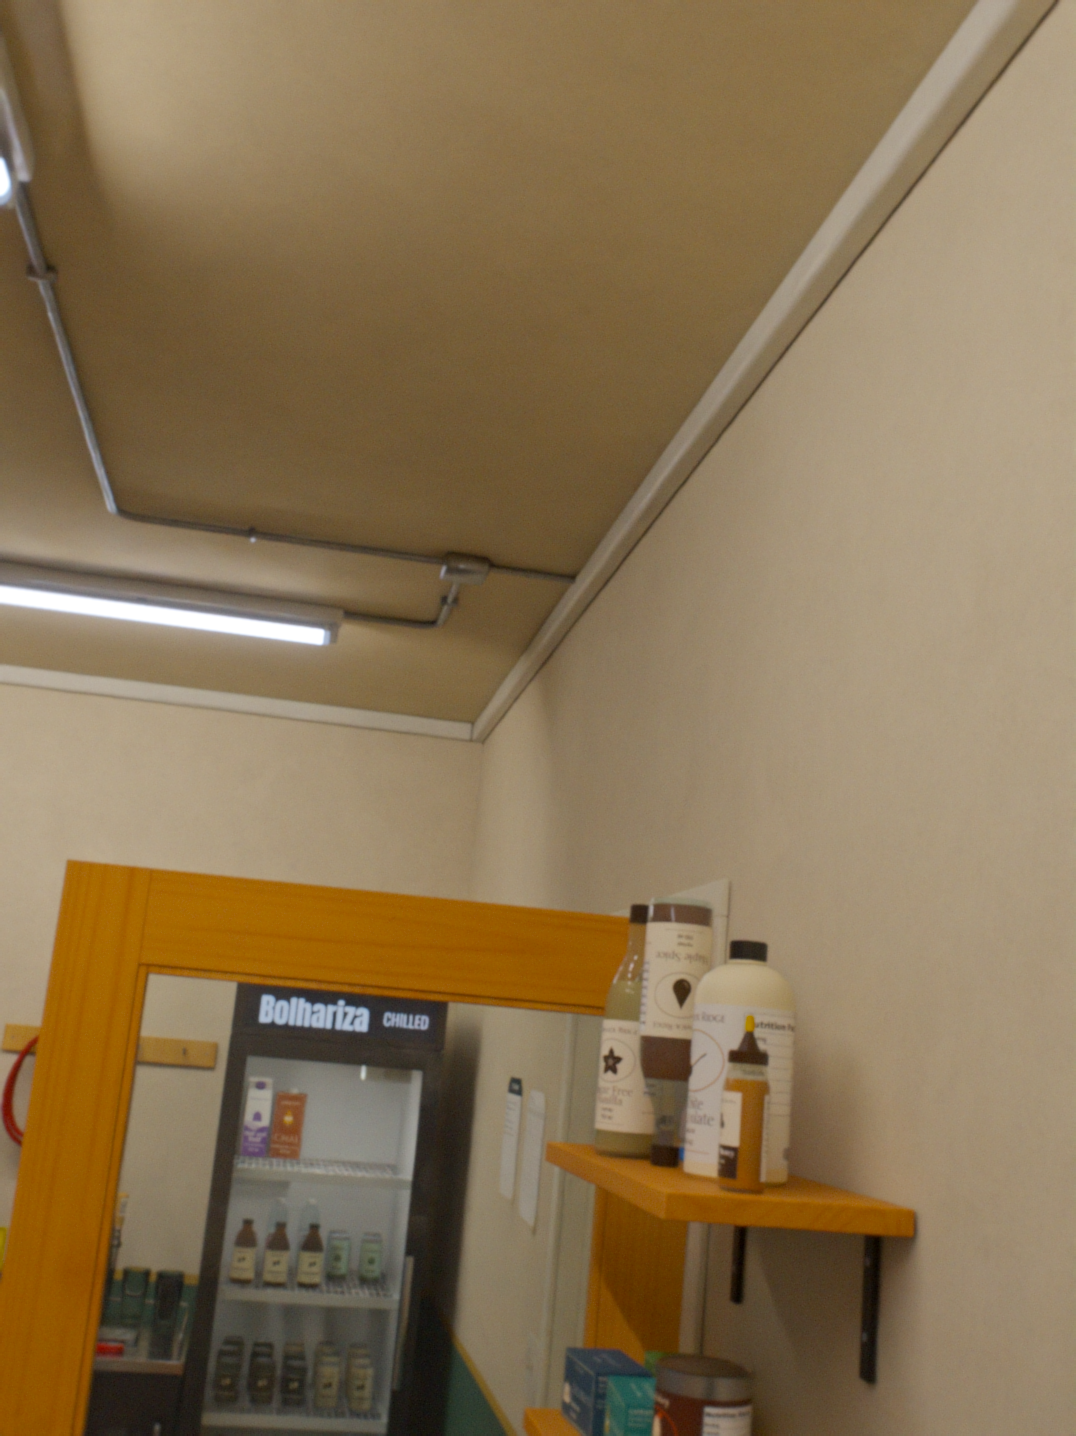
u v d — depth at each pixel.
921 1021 1.395
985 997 1.276
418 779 4.972
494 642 3.976
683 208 1.868
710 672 2.288
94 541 3.419
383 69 1.649
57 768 4.759
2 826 4.692
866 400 1.753
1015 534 1.329
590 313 2.156
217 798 4.835
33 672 4.761
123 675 4.766
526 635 3.880
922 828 1.447
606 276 2.049
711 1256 1.924
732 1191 1.370
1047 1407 1.097
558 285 2.085
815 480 1.903
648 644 2.736
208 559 3.478
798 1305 1.607
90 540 3.414
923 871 1.433
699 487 2.503
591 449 2.644
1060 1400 1.082
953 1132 1.302
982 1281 1.218
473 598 3.598
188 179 1.901
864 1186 1.476
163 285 2.185
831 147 1.716
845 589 1.744
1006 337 1.397
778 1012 1.485
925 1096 1.366
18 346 2.432
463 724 4.993
